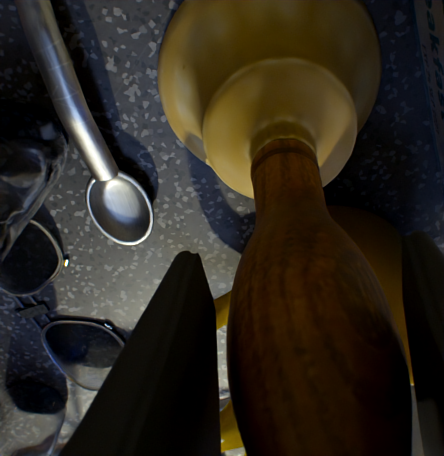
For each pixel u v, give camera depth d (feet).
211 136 0.439
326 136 0.421
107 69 0.588
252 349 0.202
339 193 0.672
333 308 0.200
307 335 0.192
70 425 0.988
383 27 0.551
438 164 0.627
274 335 0.198
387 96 0.595
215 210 0.693
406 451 0.176
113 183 0.663
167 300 0.186
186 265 0.204
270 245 0.248
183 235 0.719
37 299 0.799
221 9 0.504
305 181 0.329
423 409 0.183
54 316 0.819
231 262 0.744
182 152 0.645
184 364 0.181
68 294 0.791
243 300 0.229
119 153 0.649
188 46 0.526
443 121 0.536
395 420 0.176
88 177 0.670
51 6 0.515
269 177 0.340
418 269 0.173
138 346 0.169
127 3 0.546
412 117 0.608
